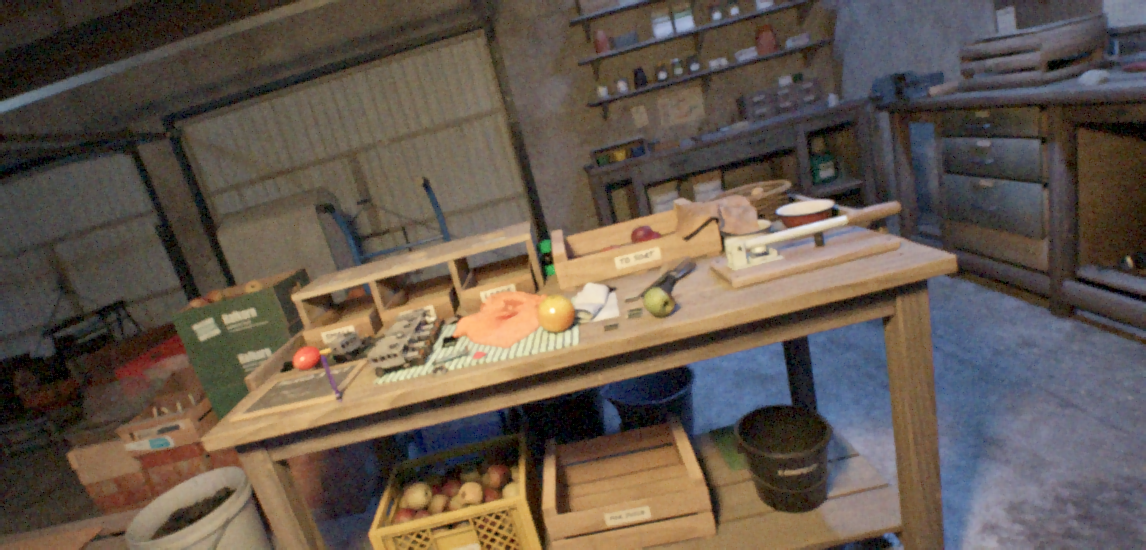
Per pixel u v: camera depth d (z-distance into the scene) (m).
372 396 1.015
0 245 4.775
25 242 4.756
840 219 1.070
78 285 4.846
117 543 1.761
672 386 1.975
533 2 4.141
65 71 4.054
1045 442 1.474
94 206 4.672
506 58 4.252
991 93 2.061
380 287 1.446
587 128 4.387
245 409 1.106
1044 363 1.794
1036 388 1.690
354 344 1.268
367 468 2.138
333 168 4.562
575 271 1.302
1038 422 1.552
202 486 1.891
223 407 1.986
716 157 3.892
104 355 3.497
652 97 4.316
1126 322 1.764
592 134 4.399
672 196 4.171
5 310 4.934
